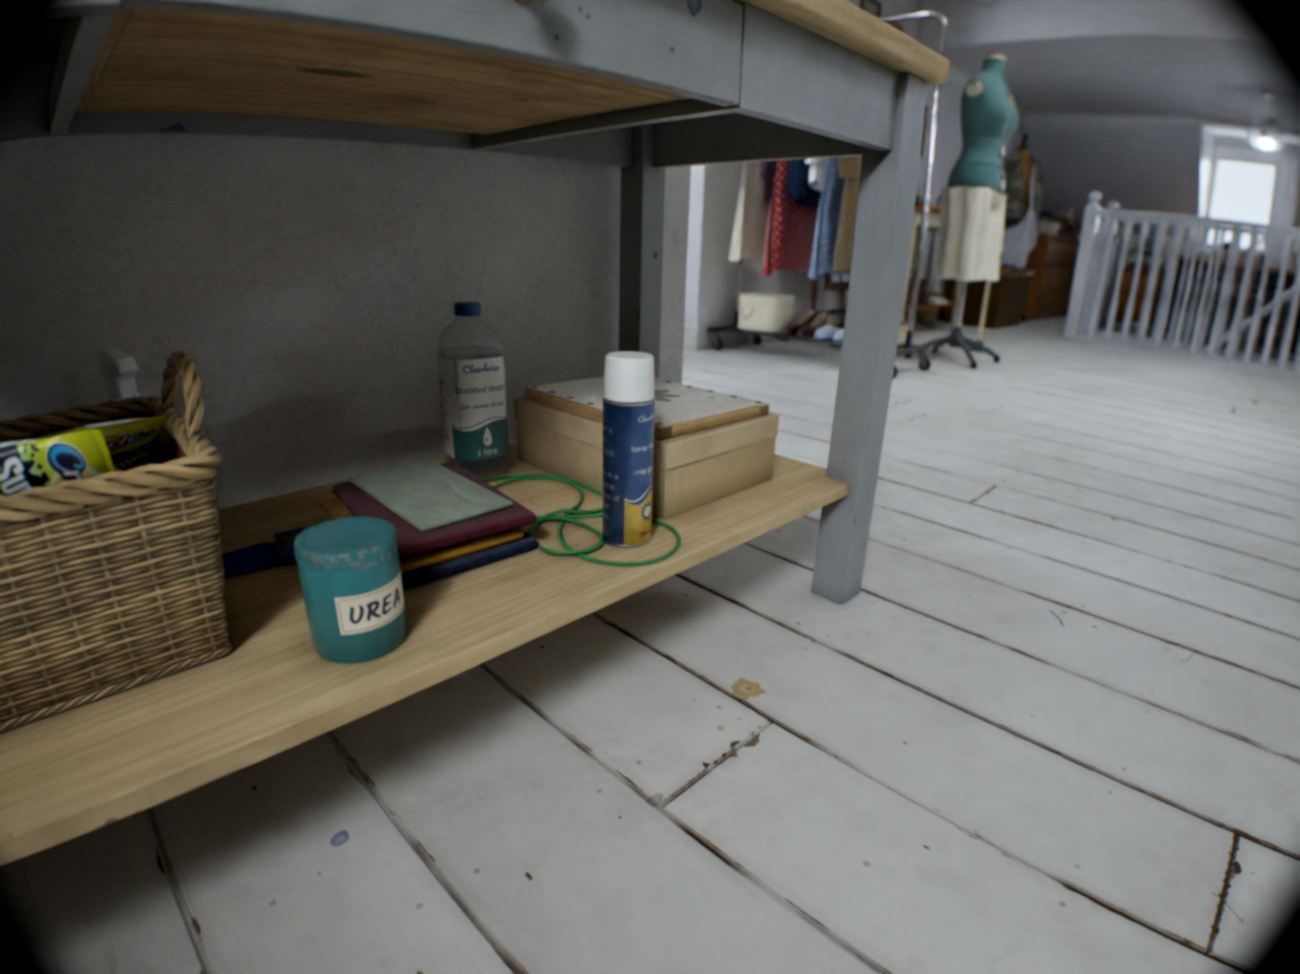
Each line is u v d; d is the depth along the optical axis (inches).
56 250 26.86
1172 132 200.53
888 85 30.89
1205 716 30.81
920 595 42.77
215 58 18.02
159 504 18.17
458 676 33.74
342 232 36.04
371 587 20.83
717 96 23.31
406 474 32.11
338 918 20.80
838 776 27.85
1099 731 30.17
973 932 20.78
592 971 19.66
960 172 120.41
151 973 17.95
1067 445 77.89
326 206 35.03
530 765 28.10
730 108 24.59
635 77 20.63
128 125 25.30
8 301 25.97
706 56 22.42
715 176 129.85
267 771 26.85
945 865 23.44
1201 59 138.85
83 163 26.59
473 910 21.53
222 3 12.52
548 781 27.27
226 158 30.89
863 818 25.68
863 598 42.27
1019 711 31.77
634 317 48.49
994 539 51.36
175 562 19.06
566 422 36.98
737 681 33.94
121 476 17.16
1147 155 215.08
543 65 20.81
